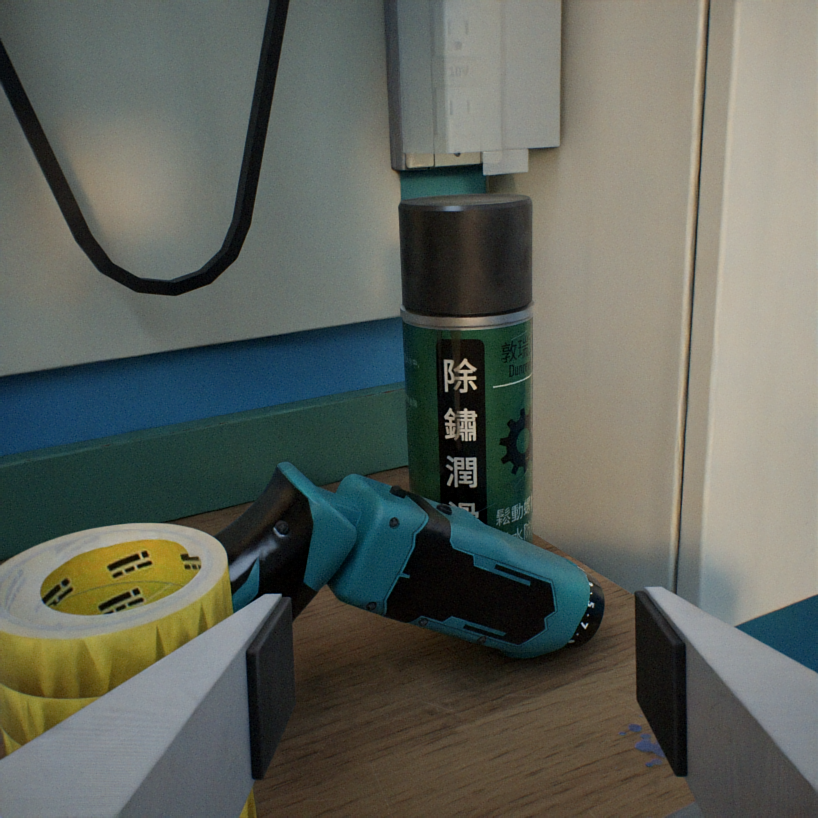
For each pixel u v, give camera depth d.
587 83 0.542
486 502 0.447
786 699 0.119
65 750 0.110
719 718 0.129
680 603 0.166
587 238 0.567
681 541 0.545
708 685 0.134
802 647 0.990
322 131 0.575
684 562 0.546
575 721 0.378
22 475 0.535
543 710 0.386
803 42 0.467
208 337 0.574
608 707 0.386
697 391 0.511
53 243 0.517
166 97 0.526
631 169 0.522
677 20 0.473
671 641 0.148
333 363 0.635
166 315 0.558
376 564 0.353
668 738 0.152
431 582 0.365
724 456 0.518
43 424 0.553
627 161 0.524
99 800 0.097
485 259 0.411
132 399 0.575
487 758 0.358
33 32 0.486
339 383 0.641
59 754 0.109
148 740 0.112
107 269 0.490
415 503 0.374
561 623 0.400
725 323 0.492
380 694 0.401
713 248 0.482
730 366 0.502
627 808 0.330
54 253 0.519
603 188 0.546
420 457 0.453
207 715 0.127
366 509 0.358
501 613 0.383
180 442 0.576
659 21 0.484
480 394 0.430
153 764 0.105
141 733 0.114
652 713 0.165
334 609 0.473
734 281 0.487
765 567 0.562
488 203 0.408
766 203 0.483
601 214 0.552
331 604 0.478
